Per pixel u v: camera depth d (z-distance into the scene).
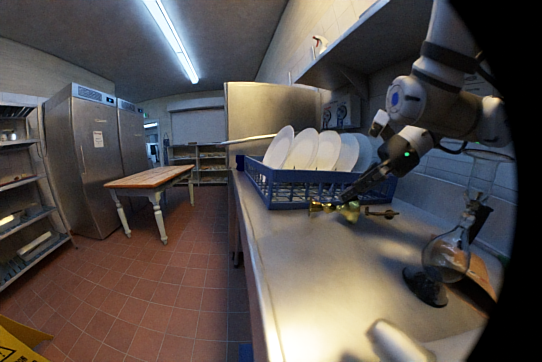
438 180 0.135
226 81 2.759
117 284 0.874
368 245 0.148
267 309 0.088
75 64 1.054
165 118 3.574
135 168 2.145
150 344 0.494
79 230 1.392
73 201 1.230
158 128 3.666
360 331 0.053
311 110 0.738
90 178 1.236
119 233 1.610
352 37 0.185
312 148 0.415
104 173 1.458
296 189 0.452
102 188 1.429
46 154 1.022
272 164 0.521
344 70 0.348
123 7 0.556
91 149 1.218
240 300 0.823
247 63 1.967
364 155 0.384
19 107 0.456
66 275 0.796
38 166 0.927
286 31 0.860
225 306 0.784
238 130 0.830
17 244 0.605
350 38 0.192
